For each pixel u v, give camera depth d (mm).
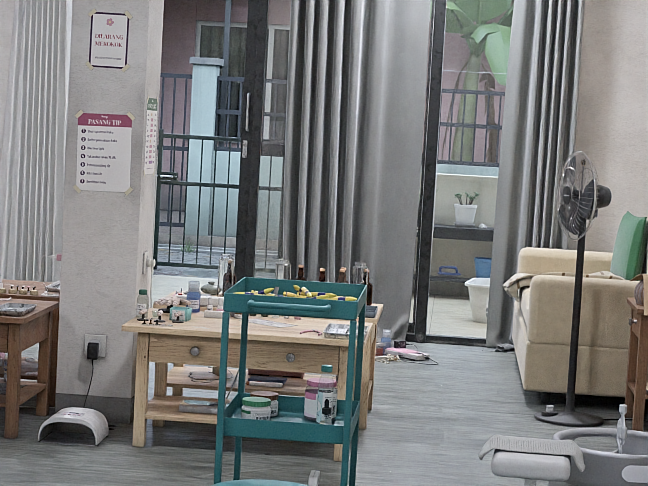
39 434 5957
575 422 6861
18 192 9142
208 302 6356
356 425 4652
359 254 9033
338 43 8873
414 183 8975
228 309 4247
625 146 8919
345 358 5891
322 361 5903
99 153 6308
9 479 5370
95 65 6282
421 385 7669
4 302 6341
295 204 9063
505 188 8923
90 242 6340
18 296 6596
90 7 6267
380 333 9094
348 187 8956
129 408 6381
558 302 7221
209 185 11574
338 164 9017
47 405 6451
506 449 4208
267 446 6114
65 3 9046
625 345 7213
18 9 9022
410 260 9007
